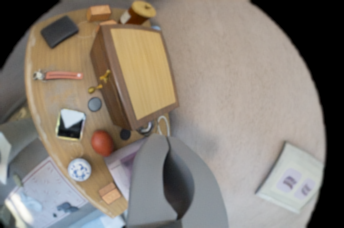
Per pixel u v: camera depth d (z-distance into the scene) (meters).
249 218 0.266
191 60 0.228
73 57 0.120
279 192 0.122
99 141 0.206
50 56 0.069
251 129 0.195
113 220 0.893
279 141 0.120
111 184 0.309
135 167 0.055
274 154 0.143
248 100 0.168
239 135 0.237
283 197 0.098
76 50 0.114
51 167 0.685
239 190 0.298
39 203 0.499
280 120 0.101
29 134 0.190
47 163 0.641
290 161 0.085
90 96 0.200
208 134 0.333
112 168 0.245
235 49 0.110
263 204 0.193
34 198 0.459
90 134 0.232
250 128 0.197
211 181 0.060
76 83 0.160
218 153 0.331
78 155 0.220
